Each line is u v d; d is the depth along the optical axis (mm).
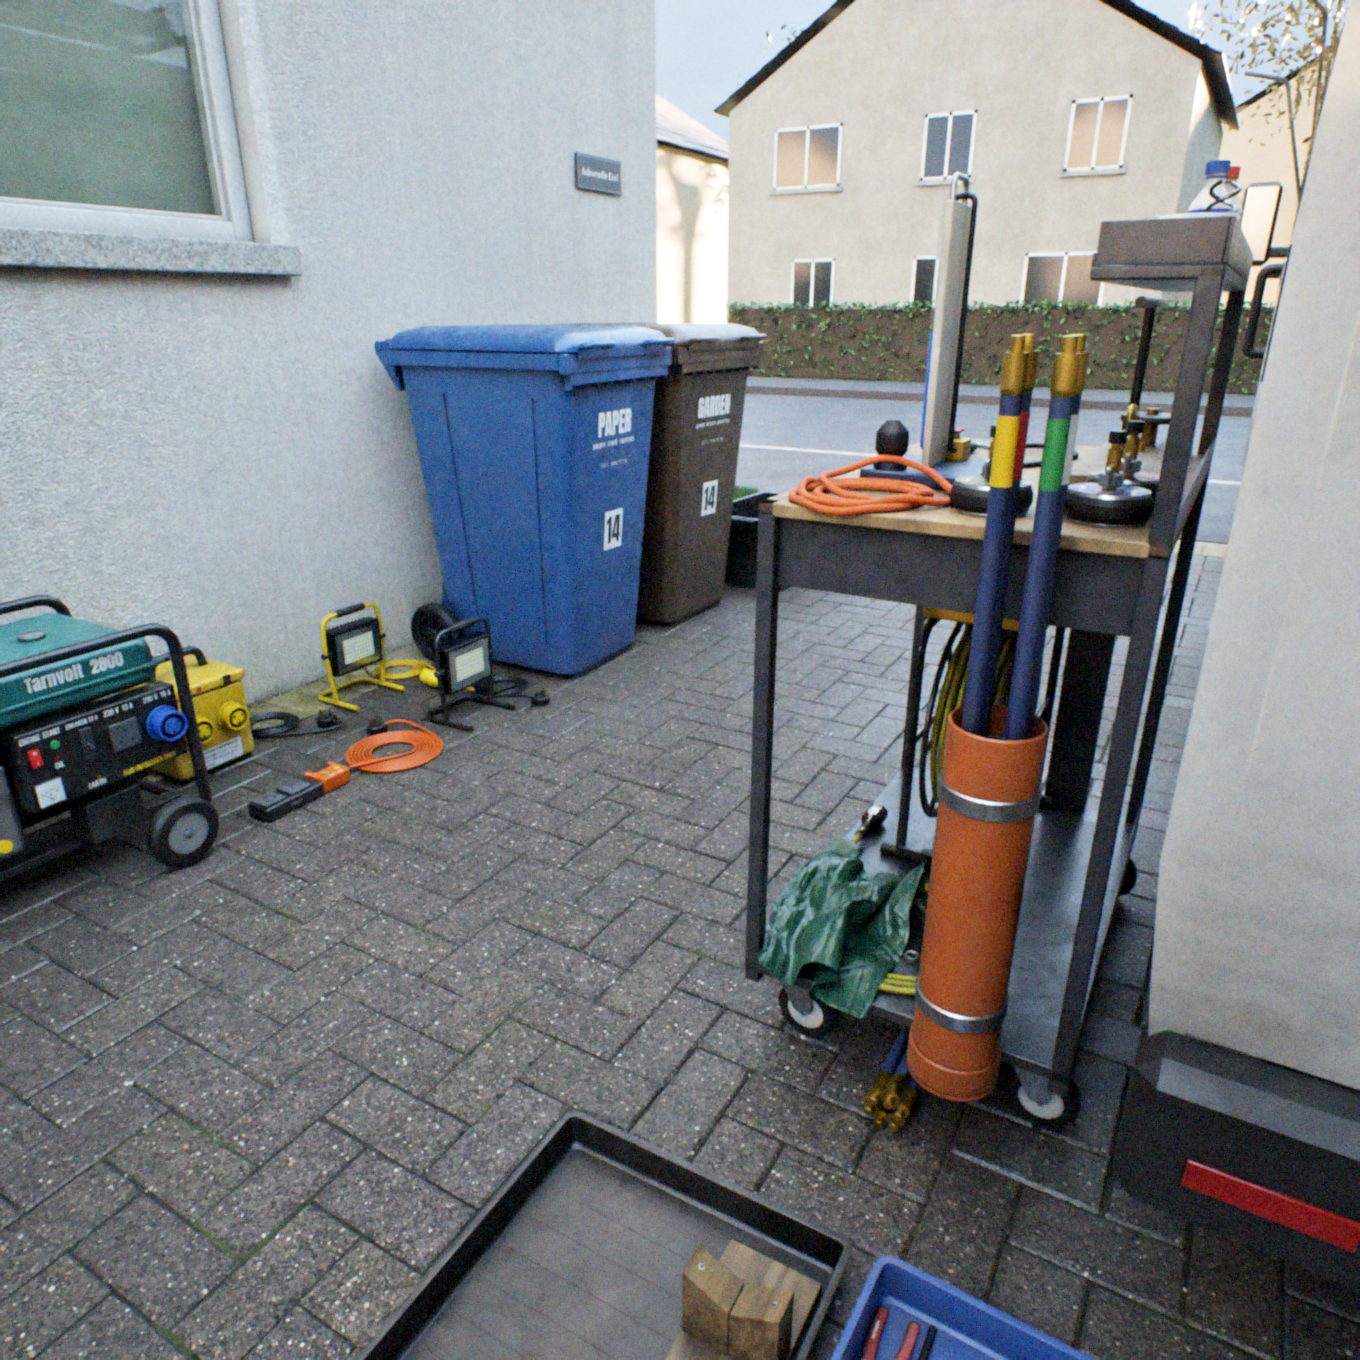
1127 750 1078
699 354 3098
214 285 2467
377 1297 1123
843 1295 1124
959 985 1159
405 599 3255
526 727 2652
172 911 1841
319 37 2594
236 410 2585
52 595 2264
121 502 2363
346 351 2856
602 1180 1267
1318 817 752
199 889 1912
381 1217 1222
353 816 2189
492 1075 1448
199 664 2405
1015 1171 1286
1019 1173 1283
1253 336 1816
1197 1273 1152
